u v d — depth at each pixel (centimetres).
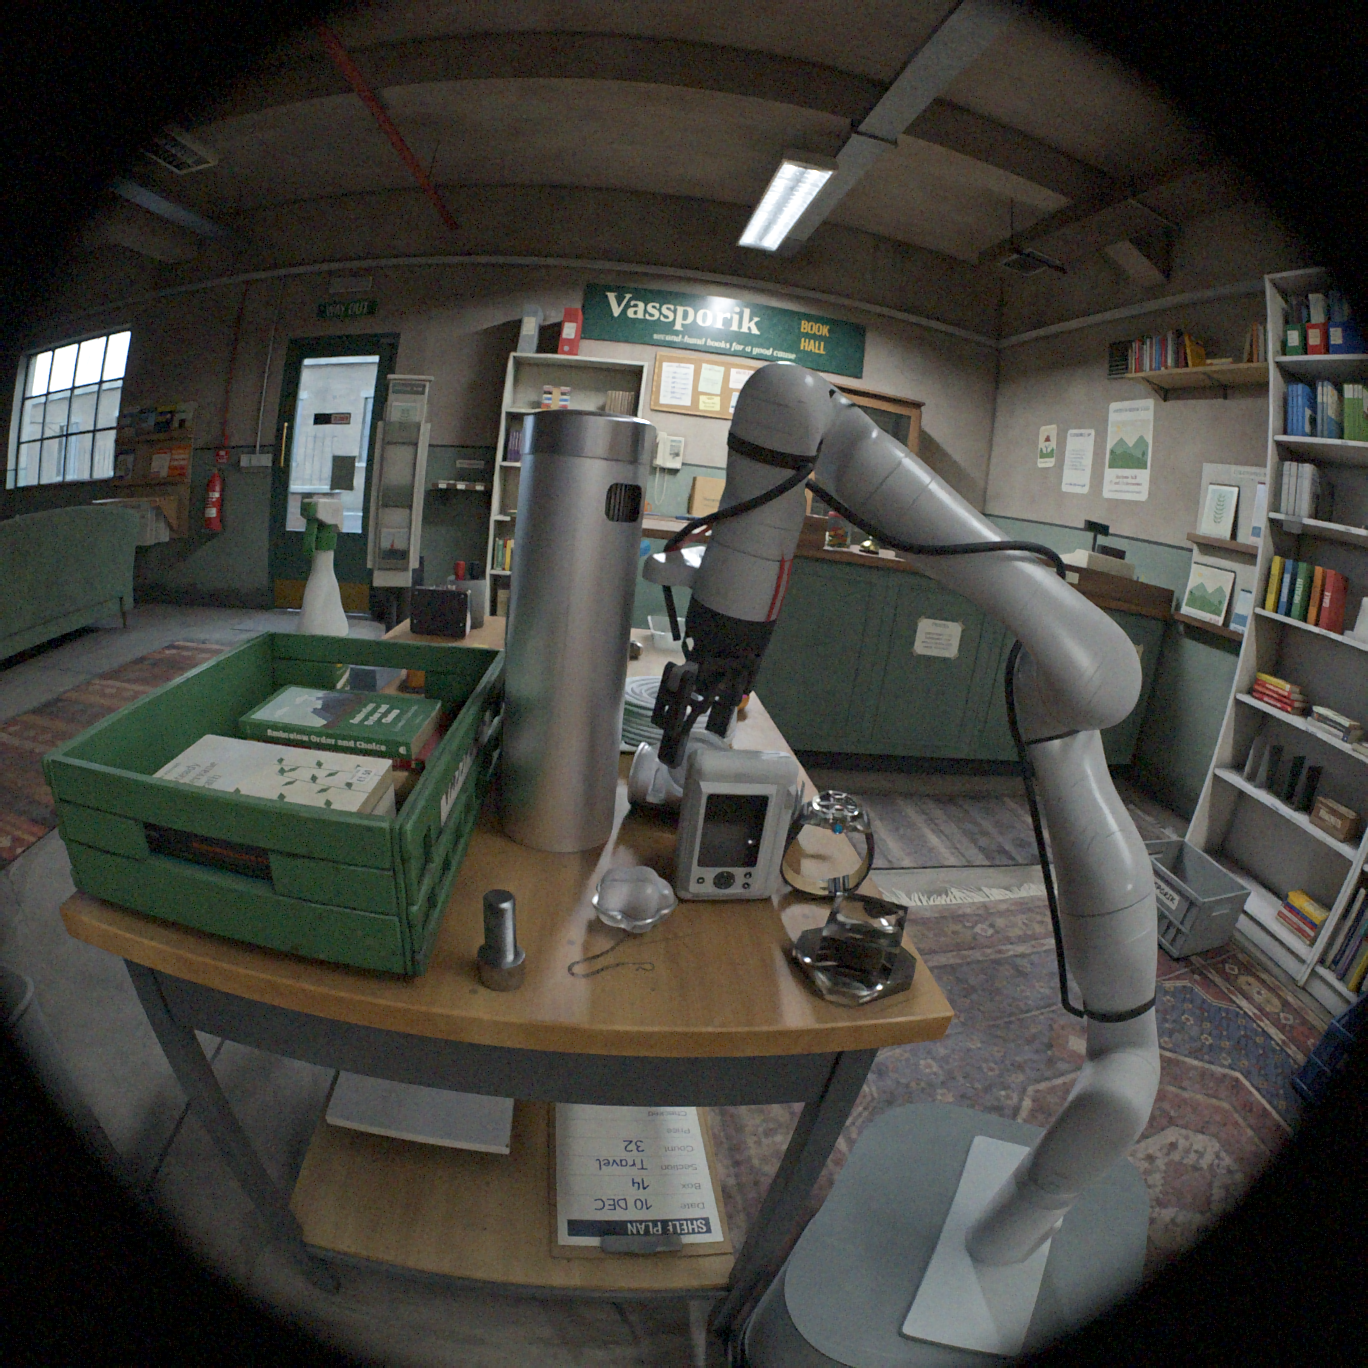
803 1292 49.7
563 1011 37.7
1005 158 230.4
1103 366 327.2
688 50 205.9
